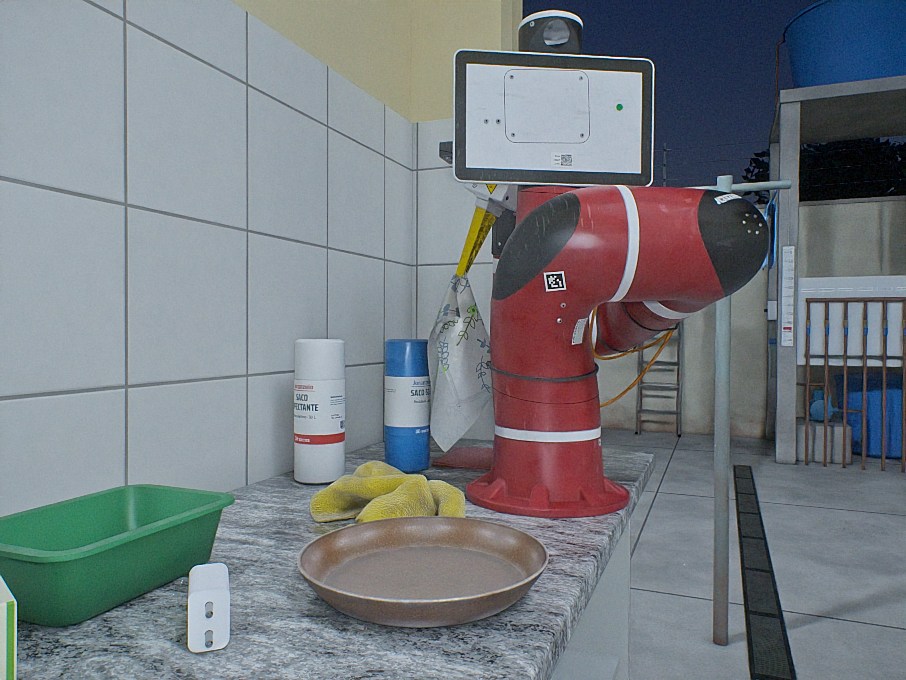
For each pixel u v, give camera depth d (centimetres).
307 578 49.6
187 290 81.7
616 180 84.1
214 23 85.6
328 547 59.5
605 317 112.5
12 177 61.6
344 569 58.0
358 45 120.7
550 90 82.9
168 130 78.7
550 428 79.6
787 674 207.7
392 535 64.2
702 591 273.4
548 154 83.0
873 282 518.8
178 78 80.1
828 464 537.6
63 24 66.3
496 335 81.0
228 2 88.0
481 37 134.9
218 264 86.6
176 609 51.0
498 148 82.2
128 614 50.1
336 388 92.2
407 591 53.1
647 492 439.7
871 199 632.1
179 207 80.3
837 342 528.2
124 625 48.3
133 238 74.2
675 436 674.5
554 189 81.9
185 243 81.3
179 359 80.6
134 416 74.5
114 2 71.7
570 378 79.3
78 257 67.9
